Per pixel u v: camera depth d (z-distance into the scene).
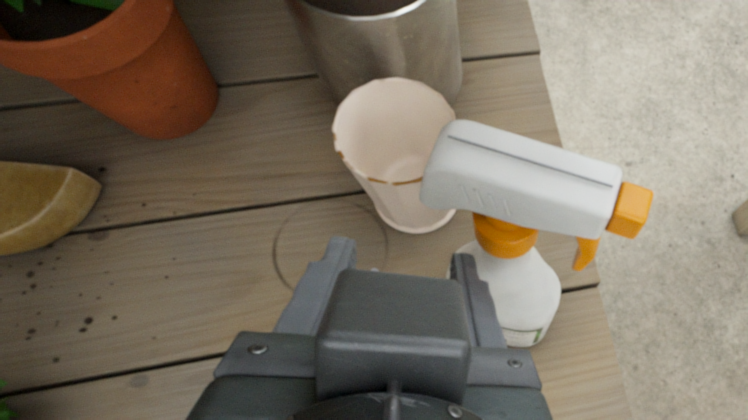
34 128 0.378
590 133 1.428
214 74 0.405
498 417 0.109
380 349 0.090
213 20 0.416
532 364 0.134
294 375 0.107
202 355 0.356
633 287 1.334
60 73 0.291
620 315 1.312
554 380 0.380
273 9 0.425
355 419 0.083
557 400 0.377
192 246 0.372
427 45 0.342
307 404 0.099
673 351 1.306
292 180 0.392
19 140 0.374
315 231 0.385
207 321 0.360
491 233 0.207
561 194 0.168
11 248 0.343
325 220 0.388
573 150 1.409
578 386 0.381
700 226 1.401
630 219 0.172
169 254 0.368
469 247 0.274
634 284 1.337
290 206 0.387
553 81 1.454
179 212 0.376
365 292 0.104
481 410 0.110
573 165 0.171
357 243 0.387
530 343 0.365
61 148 0.377
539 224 0.188
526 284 0.265
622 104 1.464
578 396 0.380
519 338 0.343
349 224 0.390
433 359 0.094
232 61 0.409
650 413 1.261
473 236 0.399
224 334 0.360
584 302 0.398
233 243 0.376
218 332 0.360
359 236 0.388
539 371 0.380
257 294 0.369
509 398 0.117
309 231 0.385
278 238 0.381
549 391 0.378
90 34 0.278
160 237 0.370
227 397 0.095
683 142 1.458
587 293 0.400
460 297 0.114
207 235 0.375
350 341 0.088
